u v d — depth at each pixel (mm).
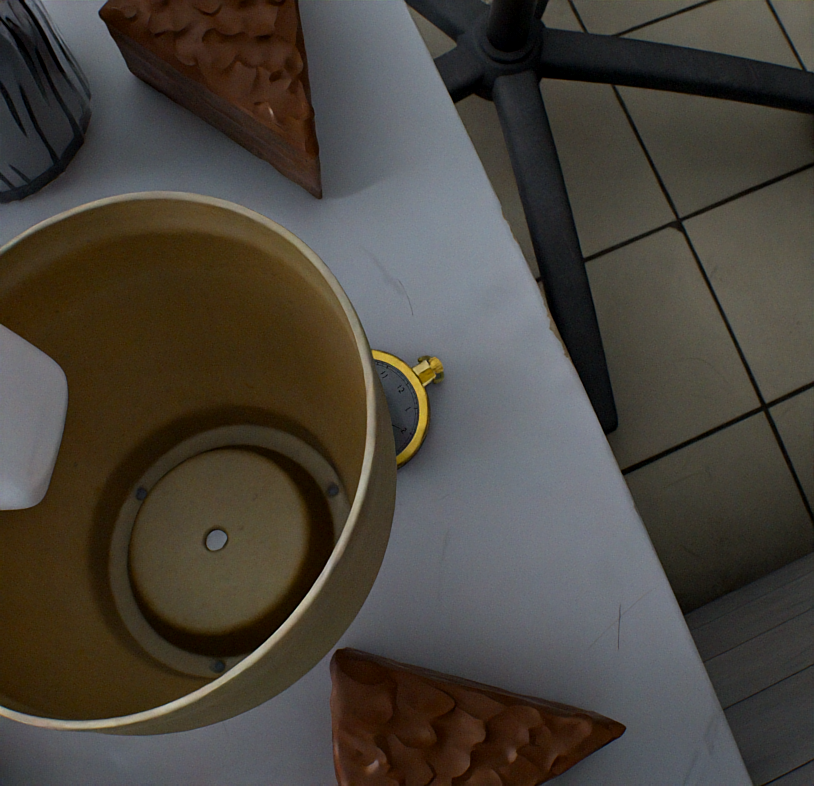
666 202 1341
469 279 553
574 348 1196
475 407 544
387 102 566
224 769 519
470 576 533
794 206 1342
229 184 559
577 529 536
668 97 1360
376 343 549
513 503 538
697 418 1305
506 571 533
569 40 1221
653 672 527
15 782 517
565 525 537
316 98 566
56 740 521
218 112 528
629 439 1301
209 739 521
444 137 563
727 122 1356
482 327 550
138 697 415
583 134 1352
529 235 1334
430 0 1230
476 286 553
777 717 651
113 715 394
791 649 821
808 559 1238
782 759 563
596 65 1221
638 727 523
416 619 530
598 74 1228
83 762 519
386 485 370
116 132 563
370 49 570
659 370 1312
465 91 1224
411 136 563
